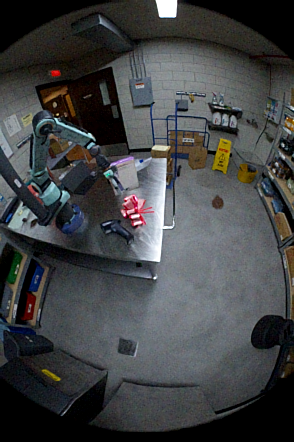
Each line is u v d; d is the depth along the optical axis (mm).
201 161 2132
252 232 1375
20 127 953
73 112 4583
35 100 975
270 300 812
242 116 1640
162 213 632
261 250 1205
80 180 880
